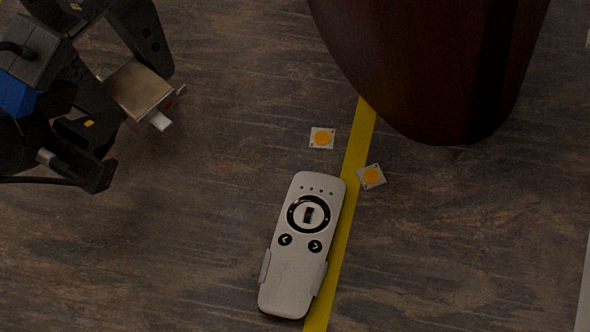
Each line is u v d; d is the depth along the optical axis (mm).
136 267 1262
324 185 1267
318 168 1299
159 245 1271
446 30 1123
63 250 1274
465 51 1158
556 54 1343
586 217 1261
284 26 1375
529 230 1258
